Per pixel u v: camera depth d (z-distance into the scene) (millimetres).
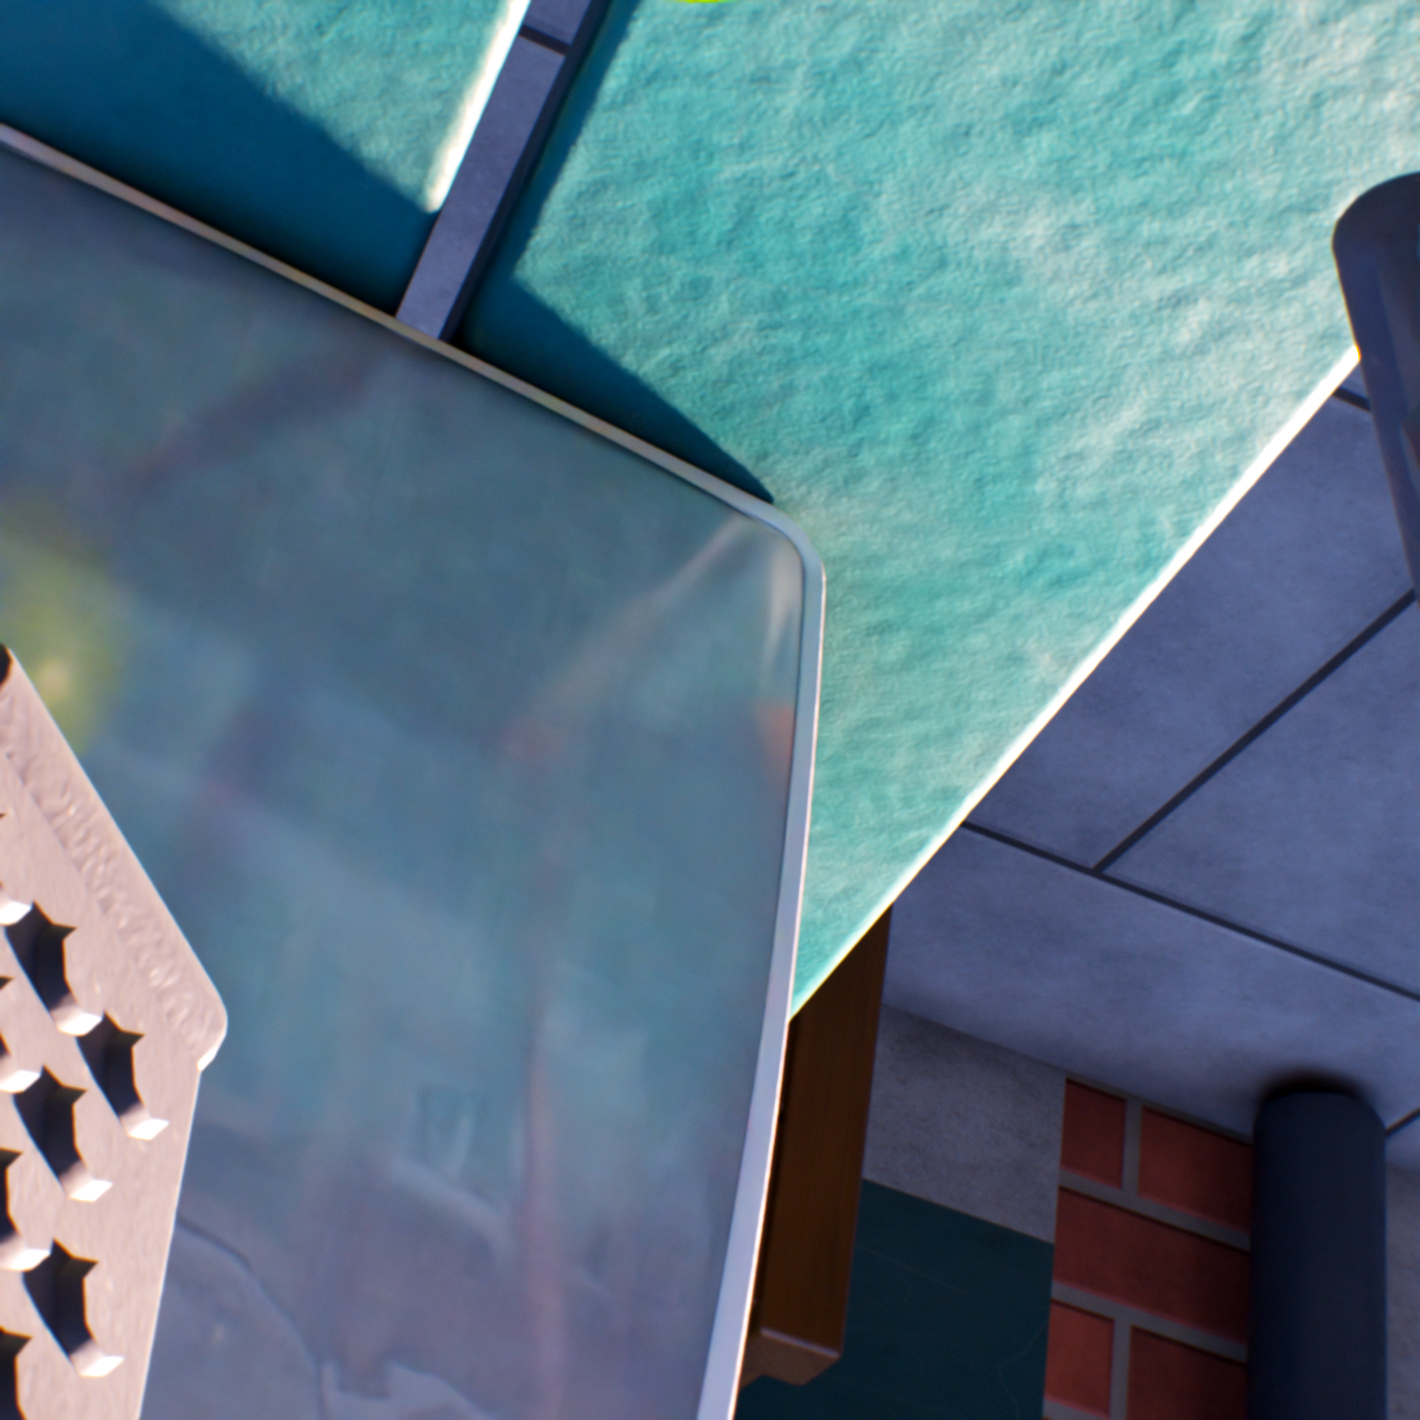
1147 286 270
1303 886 1616
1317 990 1700
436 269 1317
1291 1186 1722
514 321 286
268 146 271
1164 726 1516
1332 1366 1647
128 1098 79
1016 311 275
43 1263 73
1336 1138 1734
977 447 291
